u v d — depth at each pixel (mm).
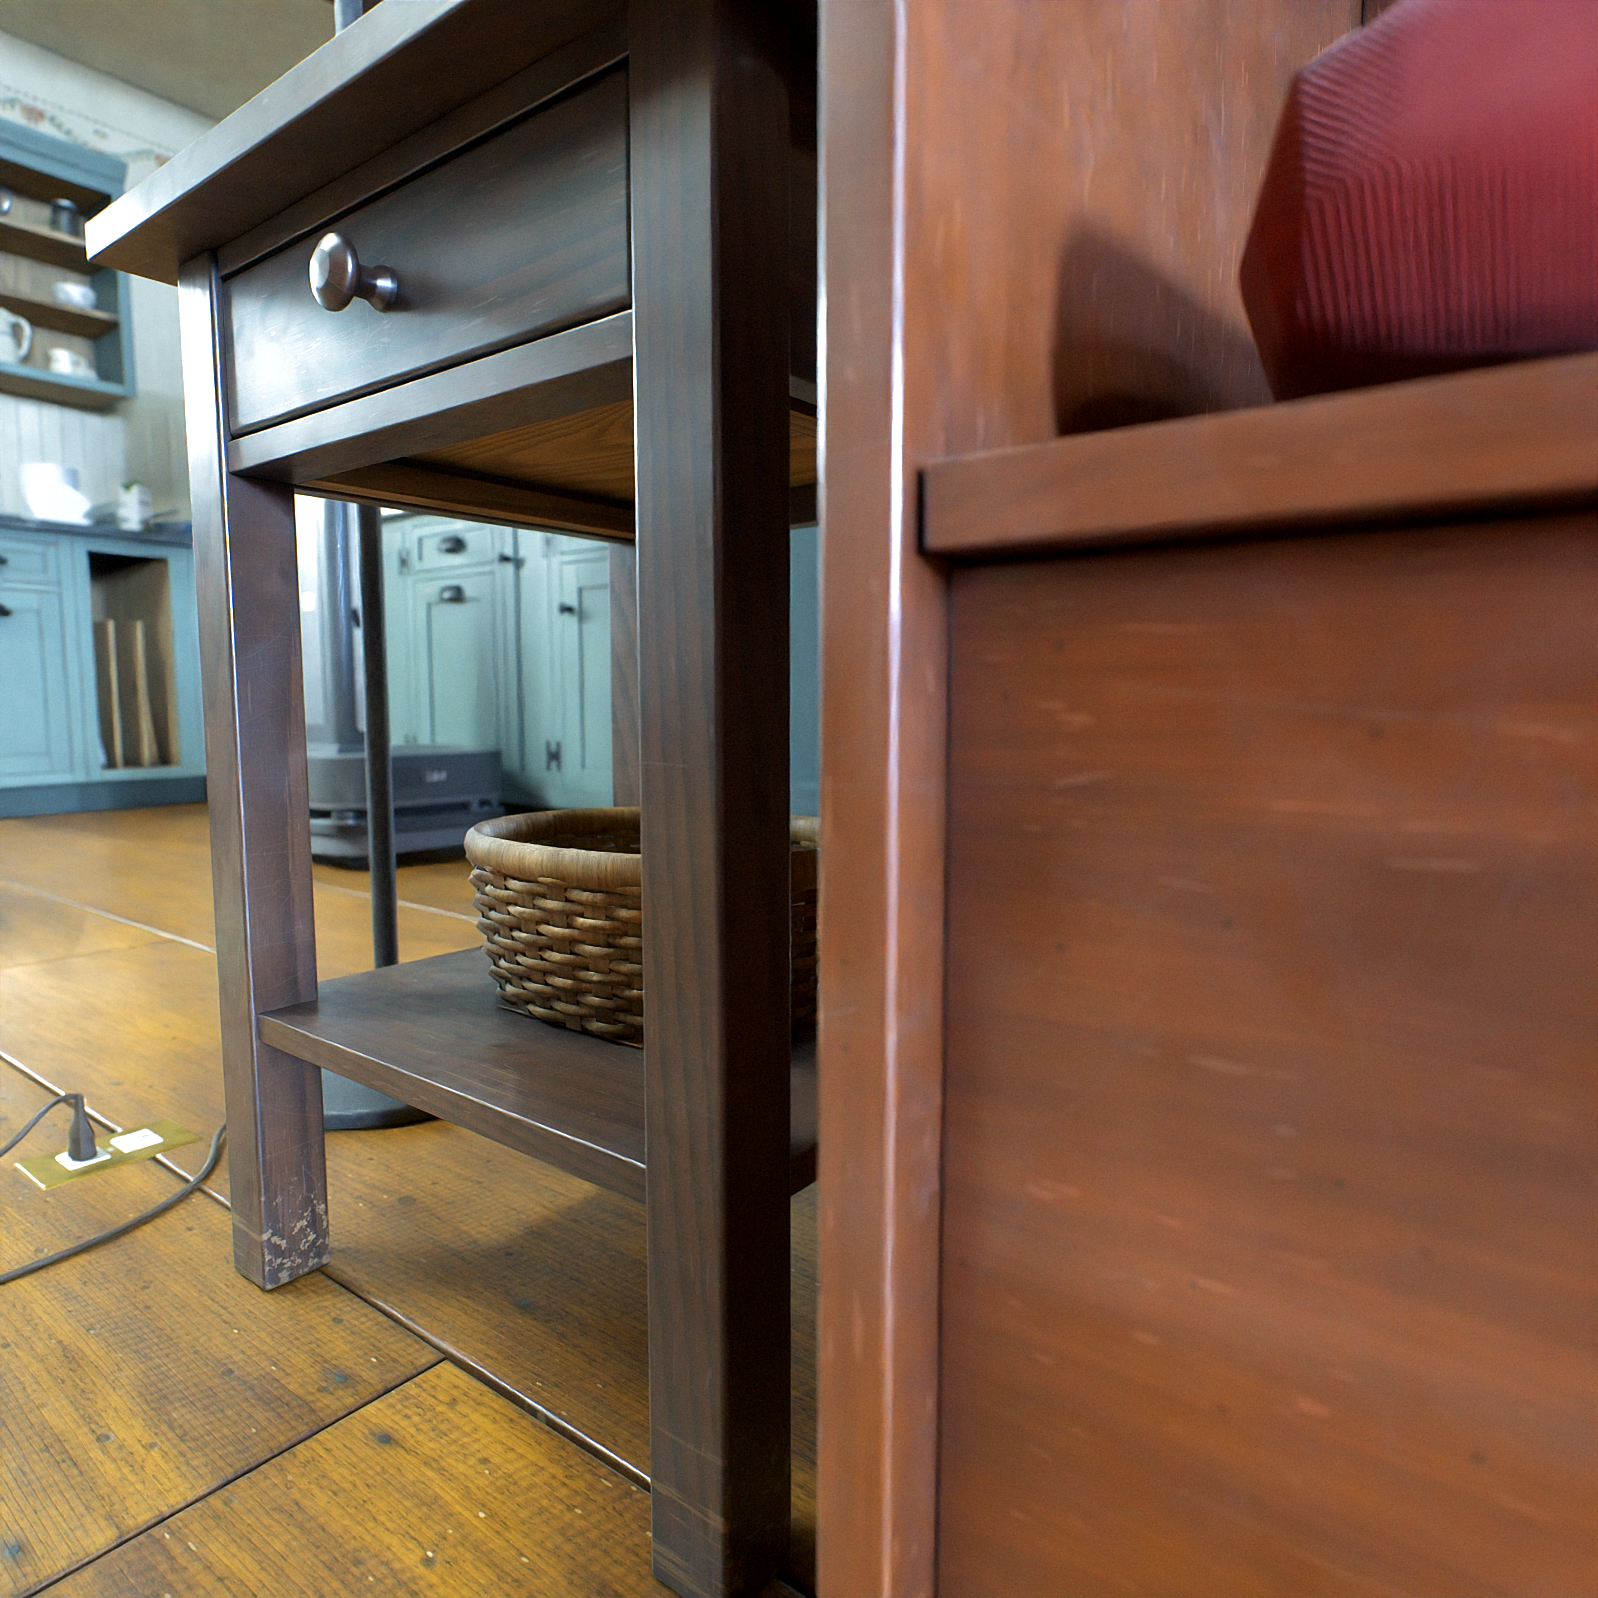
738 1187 402
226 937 642
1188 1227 240
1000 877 263
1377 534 206
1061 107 301
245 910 625
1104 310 335
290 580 634
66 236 3430
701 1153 400
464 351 458
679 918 398
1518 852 196
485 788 2387
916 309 246
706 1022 393
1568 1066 194
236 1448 516
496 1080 523
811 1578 440
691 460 376
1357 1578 224
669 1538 430
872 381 246
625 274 394
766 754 400
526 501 742
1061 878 253
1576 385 171
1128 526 219
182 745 3519
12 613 3127
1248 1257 232
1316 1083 221
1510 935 198
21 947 1544
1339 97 235
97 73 3719
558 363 421
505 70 421
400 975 719
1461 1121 205
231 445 596
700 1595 421
